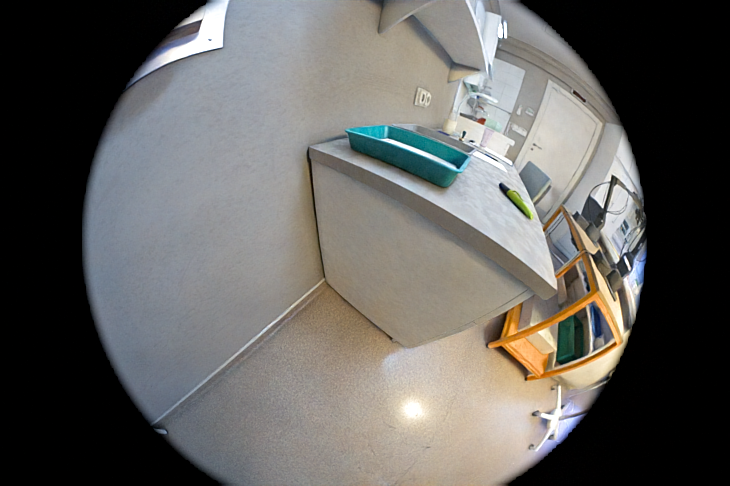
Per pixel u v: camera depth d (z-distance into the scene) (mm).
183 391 259
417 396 543
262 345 619
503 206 271
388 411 494
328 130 365
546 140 1288
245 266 384
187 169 167
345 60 255
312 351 650
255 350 594
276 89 209
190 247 230
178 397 227
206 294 303
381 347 701
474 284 254
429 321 413
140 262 132
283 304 643
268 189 332
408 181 263
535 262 172
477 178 348
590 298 211
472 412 455
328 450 341
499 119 1648
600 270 229
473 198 264
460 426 412
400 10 160
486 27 445
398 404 518
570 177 1227
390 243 348
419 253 308
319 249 652
